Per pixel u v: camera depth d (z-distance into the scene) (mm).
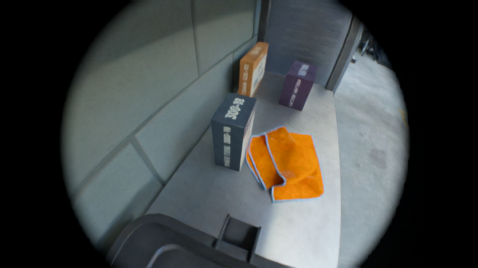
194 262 248
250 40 650
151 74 241
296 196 340
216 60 429
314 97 626
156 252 251
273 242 279
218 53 425
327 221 305
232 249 193
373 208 609
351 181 703
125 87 205
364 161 786
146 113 259
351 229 555
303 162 371
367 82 1498
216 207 321
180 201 325
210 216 308
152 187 337
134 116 236
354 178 714
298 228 297
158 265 240
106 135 199
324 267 247
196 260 251
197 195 336
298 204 330
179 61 292
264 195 342
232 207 322
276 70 870
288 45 750
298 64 551
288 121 514
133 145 255
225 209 319
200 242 197
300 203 332
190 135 430
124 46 180
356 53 2278
